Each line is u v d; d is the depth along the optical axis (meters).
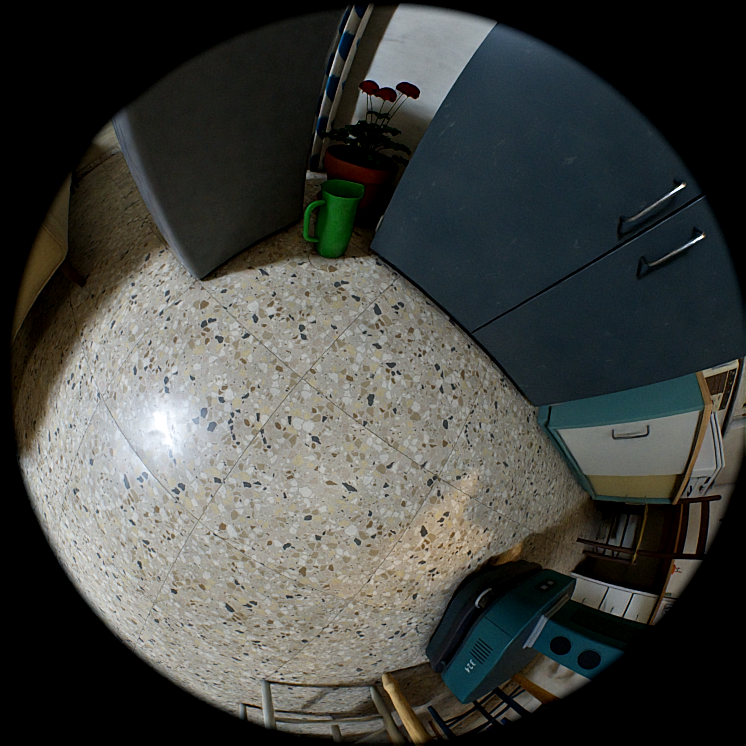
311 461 0.360
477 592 0.307
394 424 0.438
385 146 0.307
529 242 0.251
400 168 0.496
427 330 0.533
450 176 0.234
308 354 0.409
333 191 0.348
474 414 0.524
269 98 0.101
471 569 0.404
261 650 0.149
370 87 0.160
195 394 0.304
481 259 0.338
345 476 0.375
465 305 0.455
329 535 0.329
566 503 0.645
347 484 0.372
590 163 0.084
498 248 0.298
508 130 0.119
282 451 0.346
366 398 0.430
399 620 0.298
